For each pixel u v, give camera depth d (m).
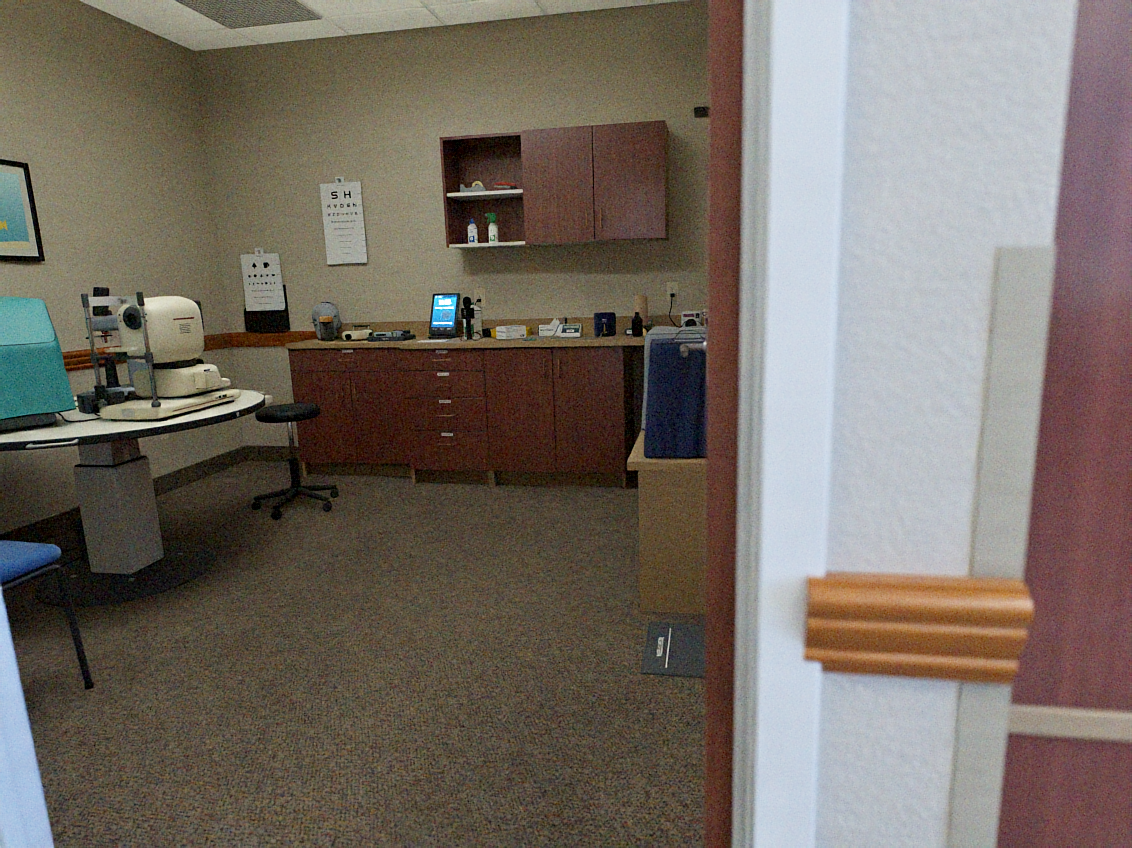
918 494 0.647
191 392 2.870
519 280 4.529
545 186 4.078
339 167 4.592
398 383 4.388
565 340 4.016
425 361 4.190
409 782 1.757
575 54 4.199
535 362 4.071
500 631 2.505
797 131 0.593
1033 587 0.686
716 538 0.817
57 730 2.013
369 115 4.489
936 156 0.589
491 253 4.527
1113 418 0.643
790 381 0.634
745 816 0.796
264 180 4.700
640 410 4.558
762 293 0.636
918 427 0.635
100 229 3.908
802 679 0.689
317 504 4.050
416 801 1.692
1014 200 0.586
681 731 1.921
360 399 4.455
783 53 0.583
